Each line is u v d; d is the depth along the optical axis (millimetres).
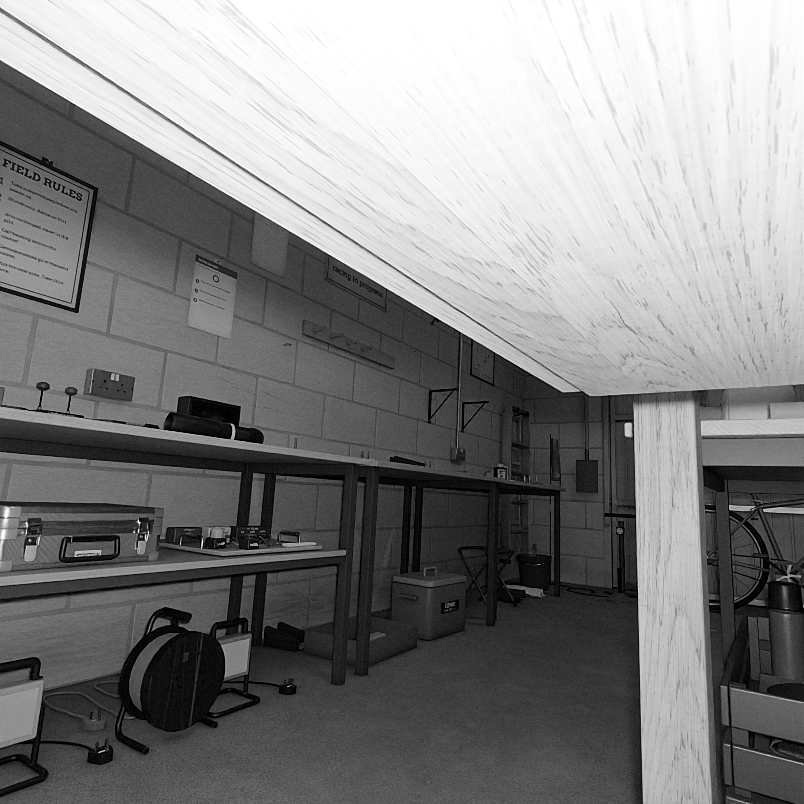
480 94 126
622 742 1513
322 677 1918
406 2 104
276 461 2067
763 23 104
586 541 4574
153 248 2049
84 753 1296
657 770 627
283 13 108
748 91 121
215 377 2248
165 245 2091
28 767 1215
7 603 1599
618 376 388
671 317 265
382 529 3149
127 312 1950
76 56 121
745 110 127
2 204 1638
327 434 2798
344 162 155
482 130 138
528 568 4143
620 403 4652
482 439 4312
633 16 104
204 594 2150
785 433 731
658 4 102
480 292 246
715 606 3616
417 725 1555
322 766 1293
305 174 162
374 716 1602
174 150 157
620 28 107
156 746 1349
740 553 4006
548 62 116
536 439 4963
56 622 1704
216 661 1484
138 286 1990
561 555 4667
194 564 1414
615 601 3743
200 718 1433
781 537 3889
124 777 1199
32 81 1733
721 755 1464
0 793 1098
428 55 116
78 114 1847
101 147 1905
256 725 1499
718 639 2817
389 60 118
